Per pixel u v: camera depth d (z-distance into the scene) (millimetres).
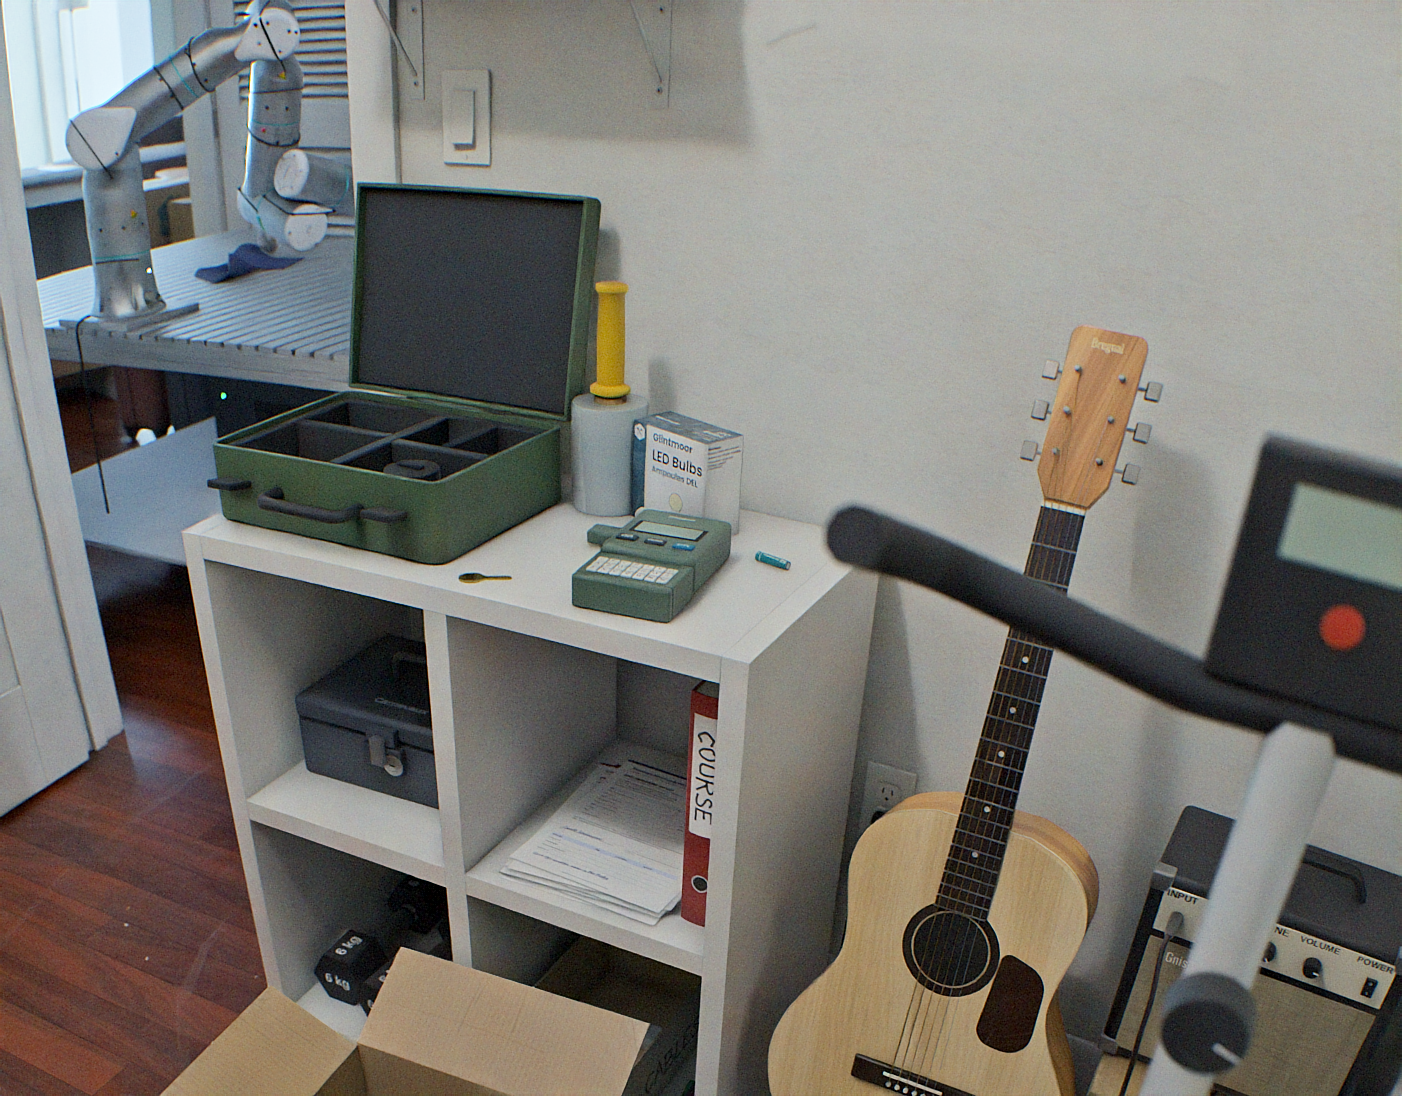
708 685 1354
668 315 1479
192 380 3898
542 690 1604
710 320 1460
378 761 1642
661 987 1993
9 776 2330
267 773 1712
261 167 2353
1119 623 591
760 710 1295
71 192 4011
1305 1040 1367
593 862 1586
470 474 1363
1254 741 1456
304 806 1682
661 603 1271
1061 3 1097
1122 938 1691
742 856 1391
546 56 1346
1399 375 1161
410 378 1575
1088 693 1520
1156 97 1113
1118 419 1180
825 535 523
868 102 1237
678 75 1301
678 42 1278
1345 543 507
